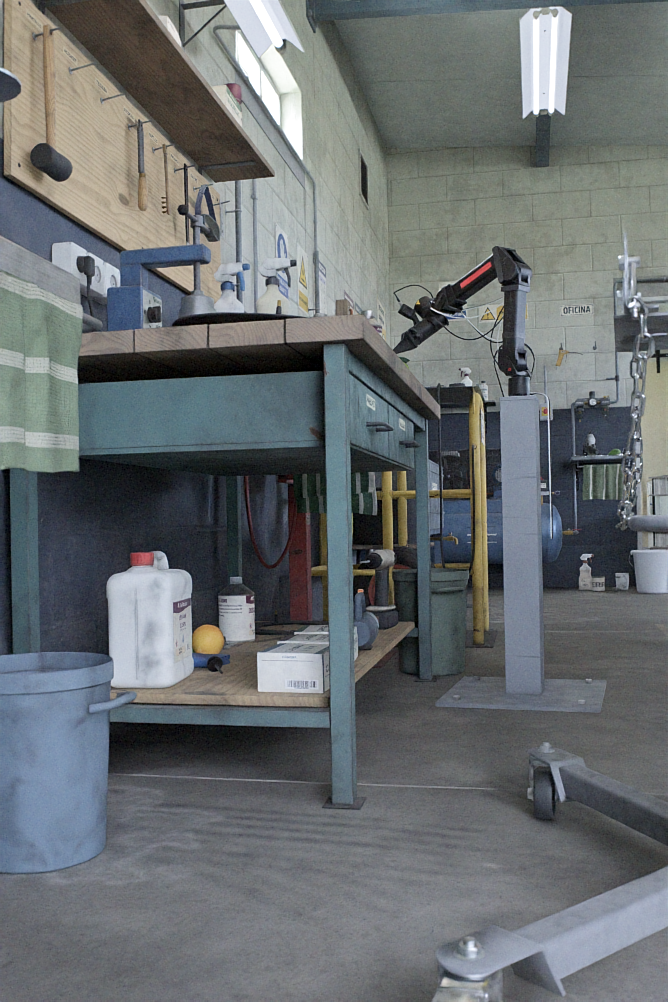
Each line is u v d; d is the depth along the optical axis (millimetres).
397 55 5712
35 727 1383
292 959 1106
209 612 3074
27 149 1946
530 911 1228
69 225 2180
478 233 7075
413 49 5622
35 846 1387
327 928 1190
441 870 1382
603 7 5005
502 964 861
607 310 6881
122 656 1872
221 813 1677
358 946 1137
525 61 5177
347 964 1090
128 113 2451
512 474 2713
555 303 6957
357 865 1410
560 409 6944
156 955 1121
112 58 2301
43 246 2060
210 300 1951
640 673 3071
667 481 7953
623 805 1393
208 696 1799
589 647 3710
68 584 2145
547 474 6958
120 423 1857
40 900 1291
